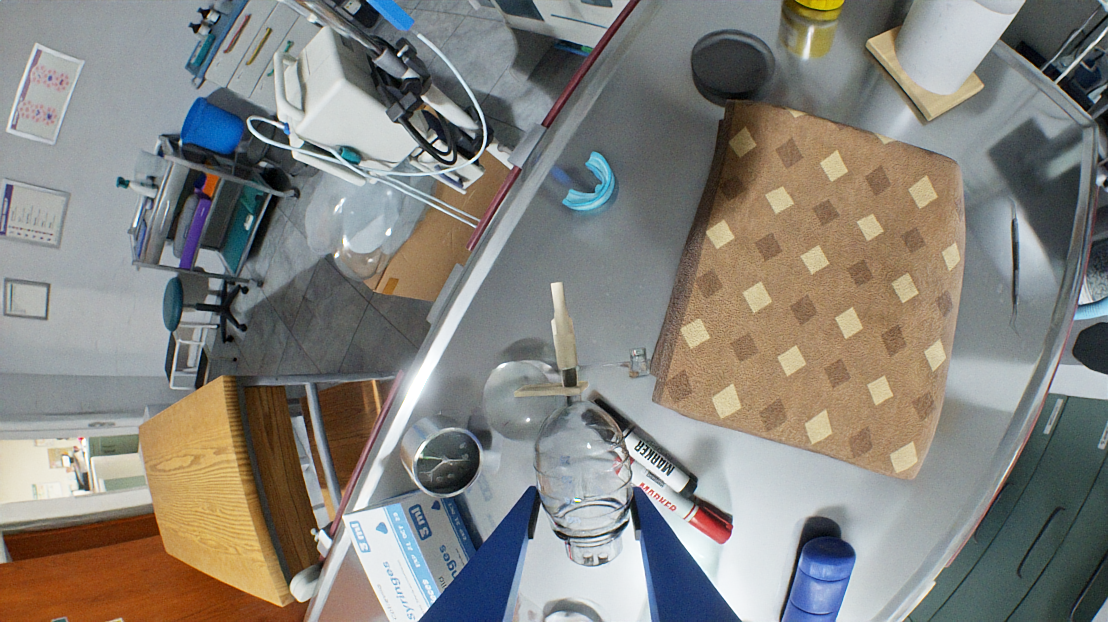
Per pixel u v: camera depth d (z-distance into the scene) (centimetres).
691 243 36.6
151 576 93.1
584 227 41.7
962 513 25.3
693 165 38.4
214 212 198.6
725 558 33.9
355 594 49.5
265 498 64.7
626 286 39.8
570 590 38.7
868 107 32.3
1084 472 37.6
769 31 36.2
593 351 40.3
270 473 70.2
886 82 31.4
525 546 13.1
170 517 80.0
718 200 35.2
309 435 122.4
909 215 27.4
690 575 10.5
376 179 49.2
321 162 44.0
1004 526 56.6
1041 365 23.1
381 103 42.2
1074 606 21.0
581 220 41.9
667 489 35.2
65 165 93.8
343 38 41.5
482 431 43.7
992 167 26.6
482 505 43.0
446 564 37.6
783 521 32.5
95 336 145.2
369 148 46.8
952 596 59.4
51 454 284.1
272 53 146.1
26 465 223.5
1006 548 51.5
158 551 106.6
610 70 42.0
